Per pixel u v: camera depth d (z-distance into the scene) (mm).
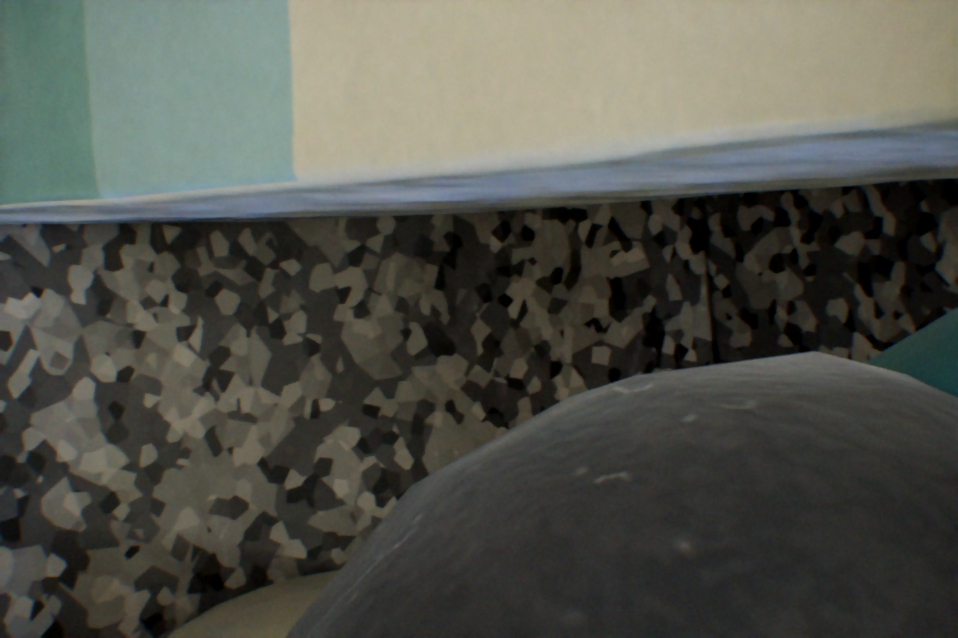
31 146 250
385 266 332
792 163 187
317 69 208
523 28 185
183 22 224
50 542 300
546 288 349
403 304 334
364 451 329
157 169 229
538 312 348
